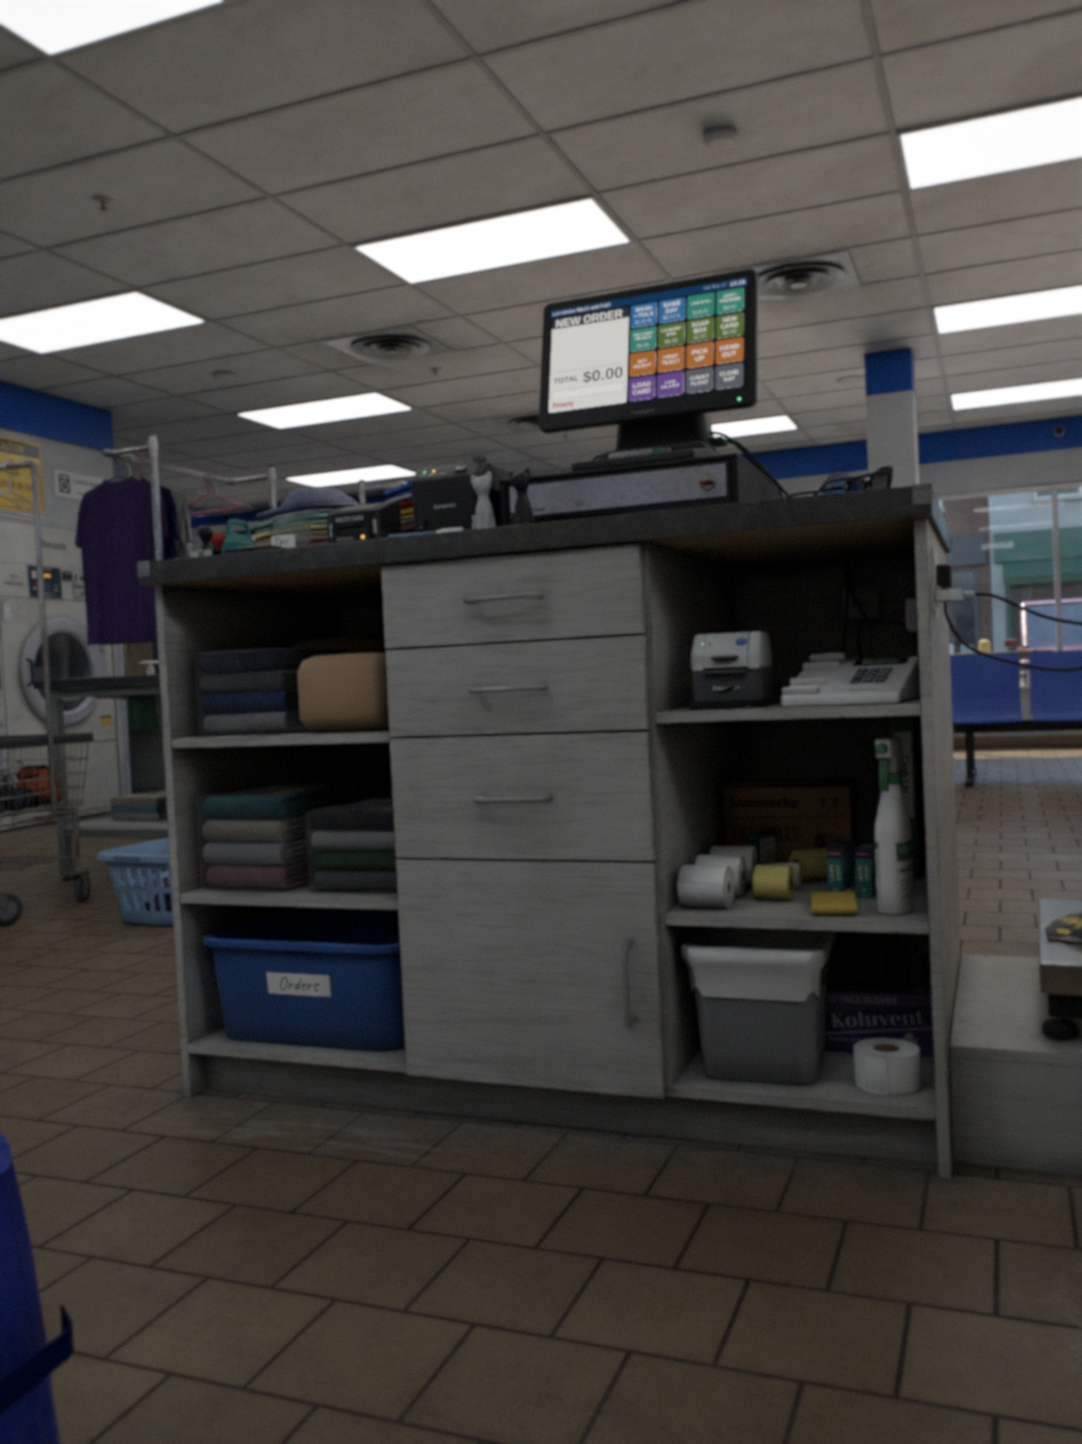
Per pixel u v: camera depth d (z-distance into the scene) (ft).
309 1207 5.986
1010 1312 4.729
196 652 7.911
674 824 6.716
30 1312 3.335
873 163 15.830
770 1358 4.490
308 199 16.142
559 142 14.776
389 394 27.162
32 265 18.105
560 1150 6.559
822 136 14.951
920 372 27.424
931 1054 6.763
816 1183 5.990
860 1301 4.862
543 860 6.685
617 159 15.341
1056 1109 5.962
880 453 25.511
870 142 15.188
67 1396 4.457
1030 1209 5.600
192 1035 7.743
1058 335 24.796
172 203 16.065
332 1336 4.784
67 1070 8.386
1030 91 14.016
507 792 6.706
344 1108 7.371
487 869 6.773
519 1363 4.535
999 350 25.787
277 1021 7.564
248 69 12.699
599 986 6.551
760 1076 6.461
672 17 12.075
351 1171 6.407
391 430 31.006
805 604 8.236
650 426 7.585
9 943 12.916
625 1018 6.363
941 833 6.221
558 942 6.631
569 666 6.534
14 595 24.672
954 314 22.870
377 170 15.335
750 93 13.746
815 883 7.171
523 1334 4.734
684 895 6.529
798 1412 4.158
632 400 7.281
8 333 21.315
